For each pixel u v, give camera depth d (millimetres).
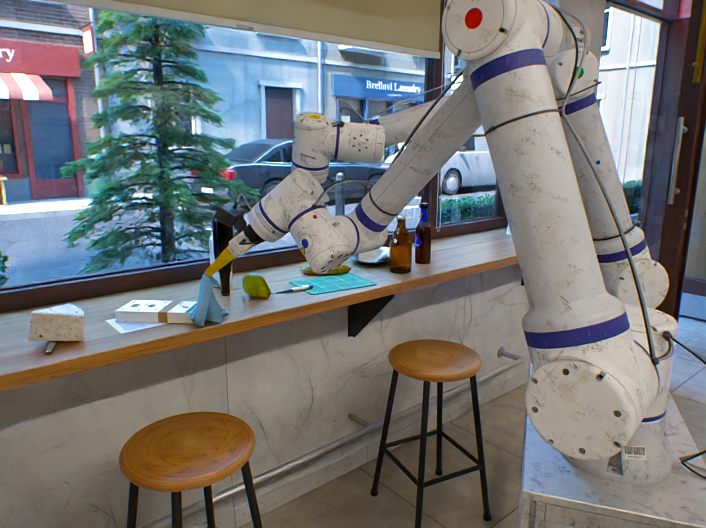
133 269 1680
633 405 769
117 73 3941
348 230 1226
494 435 2410
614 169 1448
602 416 781
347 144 1367
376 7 2060
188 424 1372
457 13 835
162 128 4050
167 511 1658
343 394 2063
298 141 1369
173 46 4046
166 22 3953
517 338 2817
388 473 2133
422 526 1840
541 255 827
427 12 2236
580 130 1409
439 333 2384
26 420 1357
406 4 2155
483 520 1870
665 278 1492
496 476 2115
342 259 1213
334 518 1878
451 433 2425
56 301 1531
